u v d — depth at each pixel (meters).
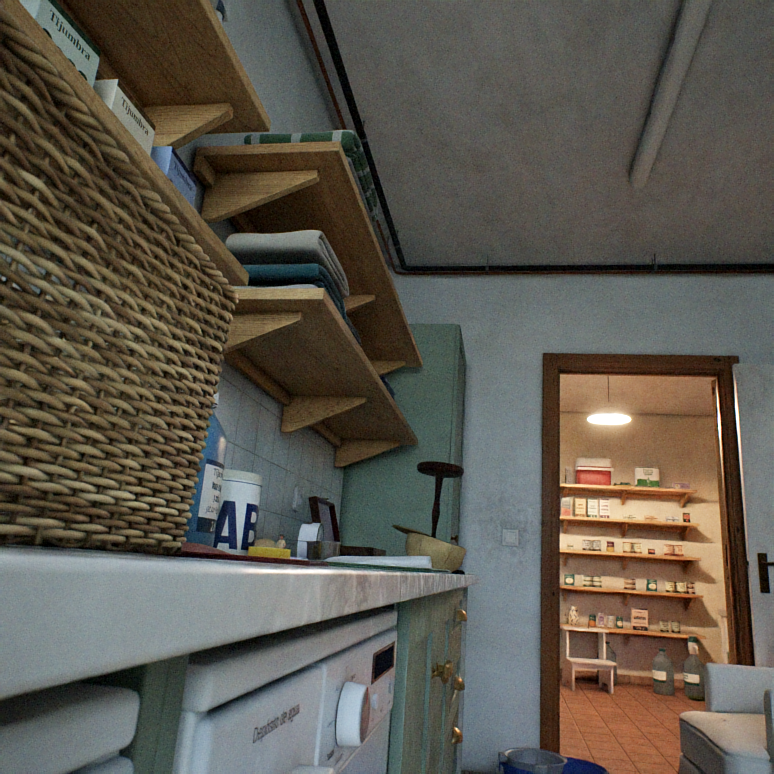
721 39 2.172
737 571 3.207
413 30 2.222
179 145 1.254
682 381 5.778
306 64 2.351
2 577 0.135
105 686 0.260
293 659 0.447
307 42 2.304
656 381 5.828
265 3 1.954
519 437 3.550
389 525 2.914
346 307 2.228
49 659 0.150
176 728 0.302
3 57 0.277
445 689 1.553
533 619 3.283
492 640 3.283
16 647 0.139
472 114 2.607
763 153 2.720
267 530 2.047
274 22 2.030
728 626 3.283
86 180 0.341
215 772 0.324
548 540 3.361
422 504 2.919
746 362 3.483
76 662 0.159
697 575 6.433
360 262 1.999
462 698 2.630
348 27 2.228
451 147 2.818
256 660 0.381
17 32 0.282
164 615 0.200
